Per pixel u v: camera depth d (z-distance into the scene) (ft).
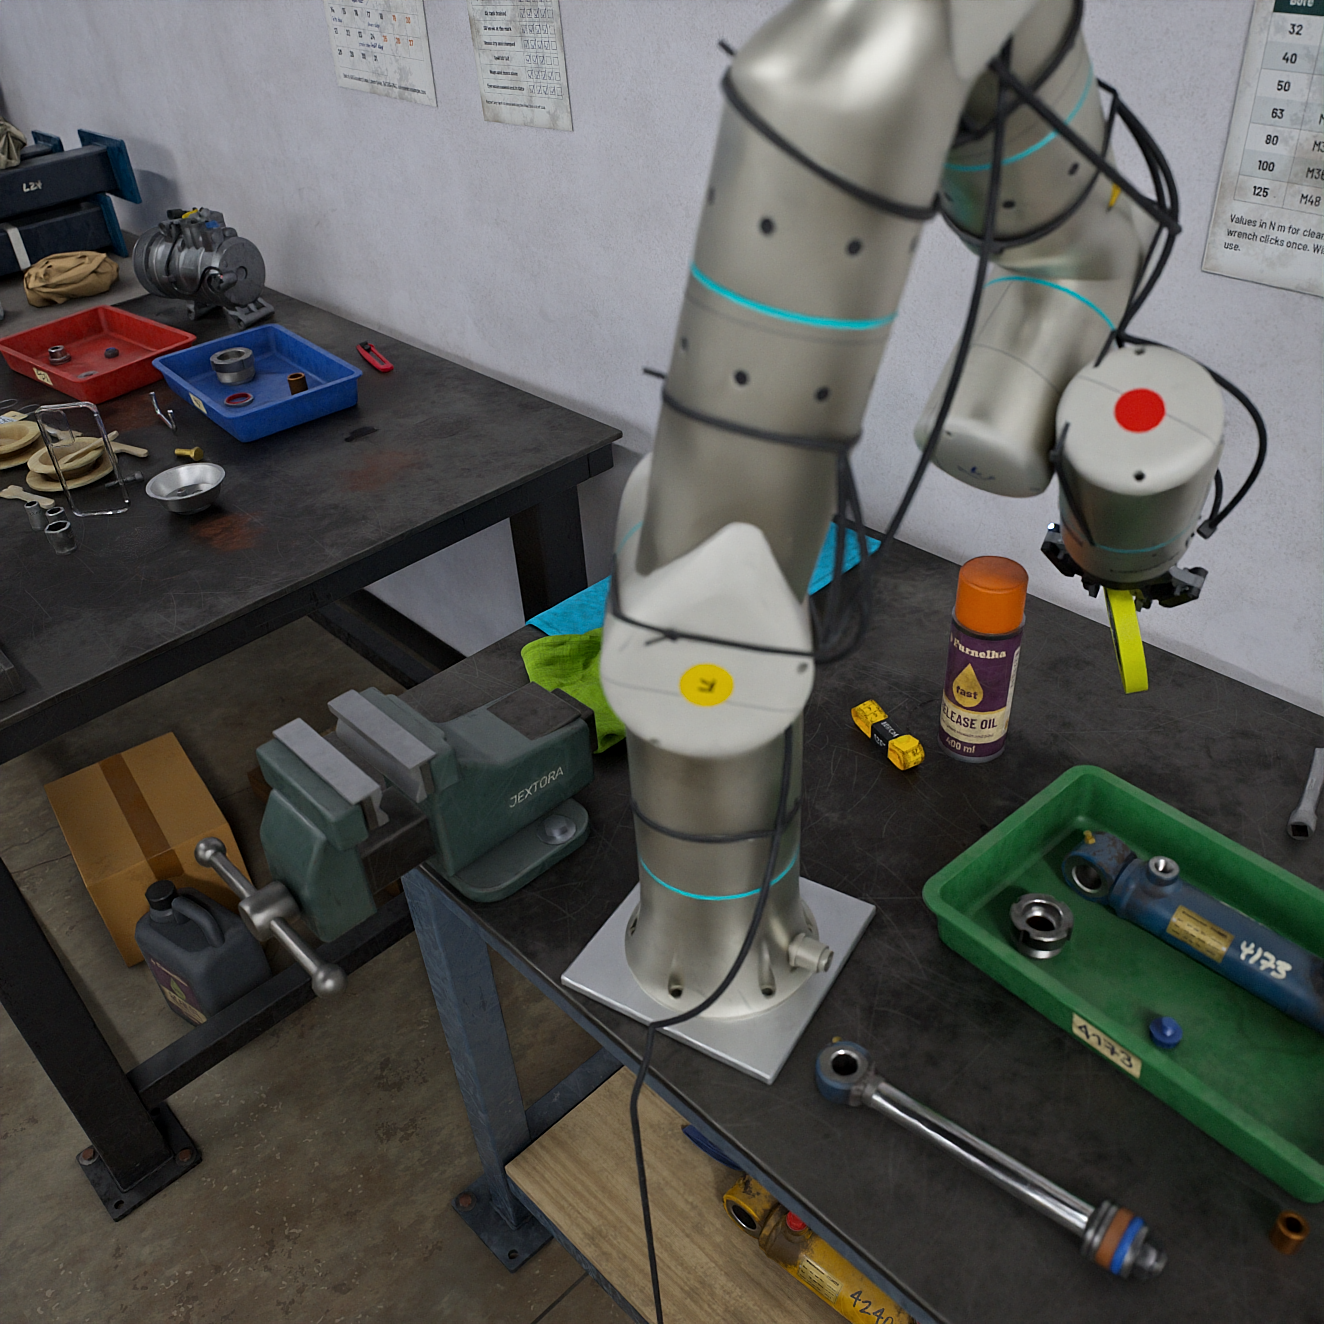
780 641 2.029
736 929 2.815
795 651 2.039
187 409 6.359
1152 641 4.345
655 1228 4.936
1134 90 3.479
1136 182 3.606
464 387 6.365
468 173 6.088
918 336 4.490
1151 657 4.094
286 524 5.231
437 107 6.021
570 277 5.871
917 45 1.507
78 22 8.797
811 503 1.938
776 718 2.131
